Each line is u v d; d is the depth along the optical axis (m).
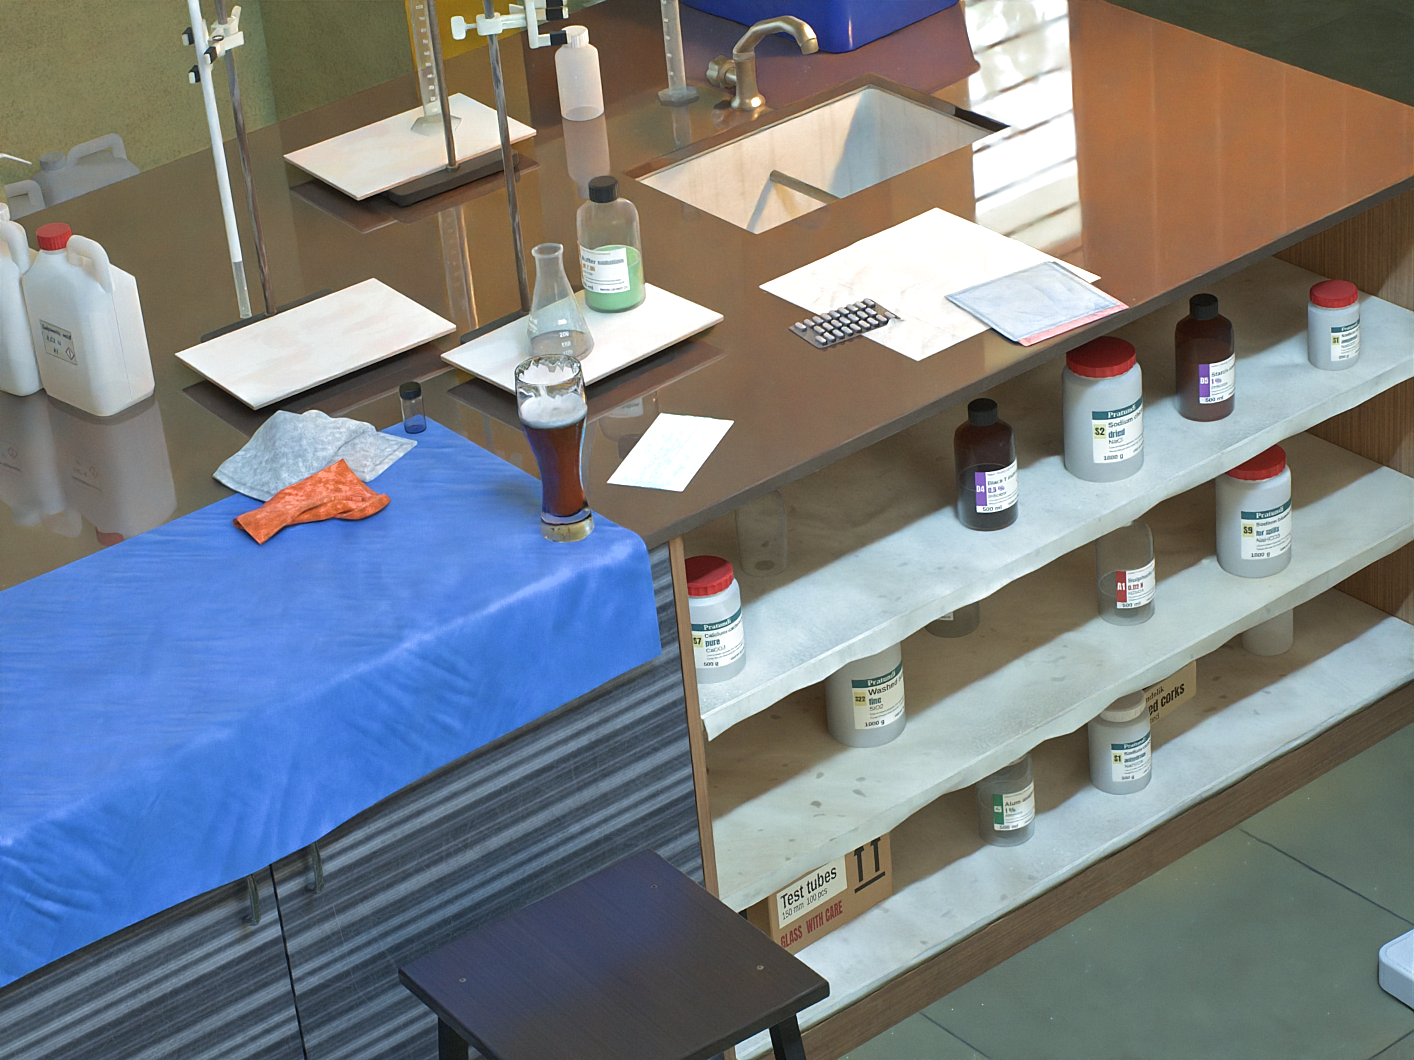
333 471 4.240
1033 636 4.892
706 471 4.218
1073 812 4.957
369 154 5.040
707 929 3.904
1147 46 5.210
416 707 3.962
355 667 3.899
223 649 3.959
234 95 4.465
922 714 4.747
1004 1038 4.684
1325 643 5.276
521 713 4.064
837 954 4.721
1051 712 4.724
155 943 3.868
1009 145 4.950
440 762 4.014
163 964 3.885
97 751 3.799
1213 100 5.023
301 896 3.977
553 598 4.032
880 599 4.490
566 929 3.926
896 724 4.690
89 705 3.881
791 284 4.629
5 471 4.369
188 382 4.536
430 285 4.721
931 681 4.815
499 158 5.006
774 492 4.750
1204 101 5.022
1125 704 4.929
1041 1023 4.704
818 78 5.212
